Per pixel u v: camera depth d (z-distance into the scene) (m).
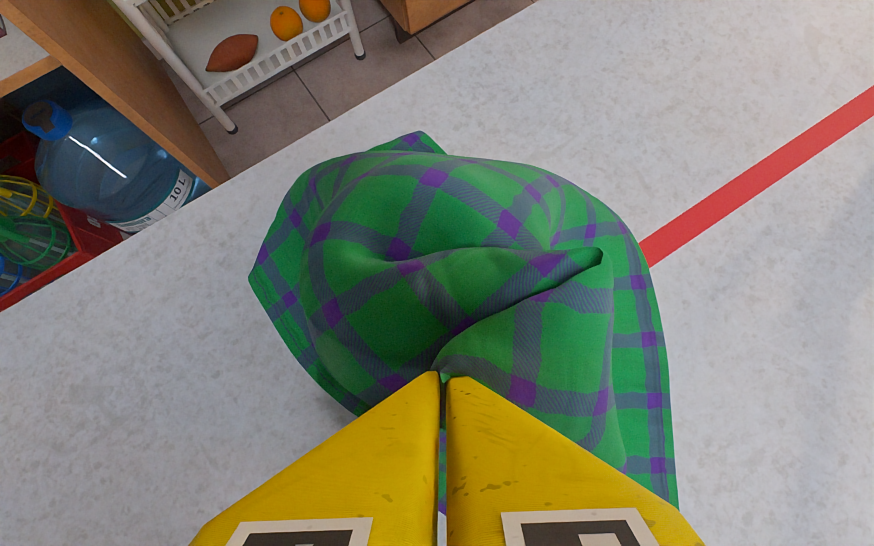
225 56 1.024
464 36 1.202
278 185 0.292
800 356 0.253
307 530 0.057
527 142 0.295
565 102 0.302
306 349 0.262
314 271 0.162
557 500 0.061
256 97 1.172
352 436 0.086
